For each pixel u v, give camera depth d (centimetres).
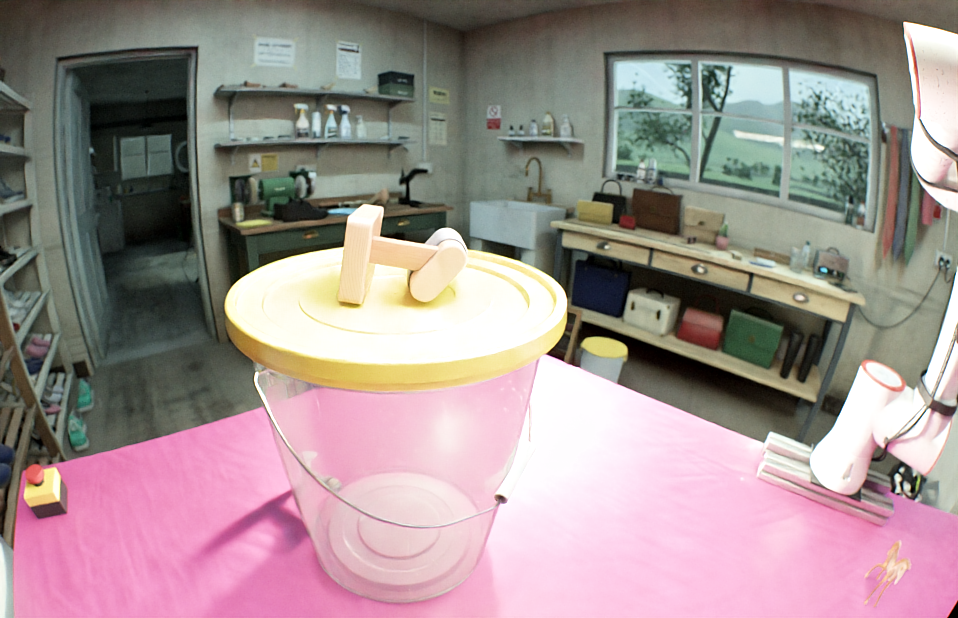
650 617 29.7
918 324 80.5
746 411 161.2
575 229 218.3
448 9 264.3
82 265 194.6
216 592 35.0
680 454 58.7
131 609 28.1
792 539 31.3
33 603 20.6
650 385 201.2
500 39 291.4
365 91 263.0
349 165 284.8
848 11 77.3
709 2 154.0
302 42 233.9
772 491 42.7
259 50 217.3
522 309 34.2
